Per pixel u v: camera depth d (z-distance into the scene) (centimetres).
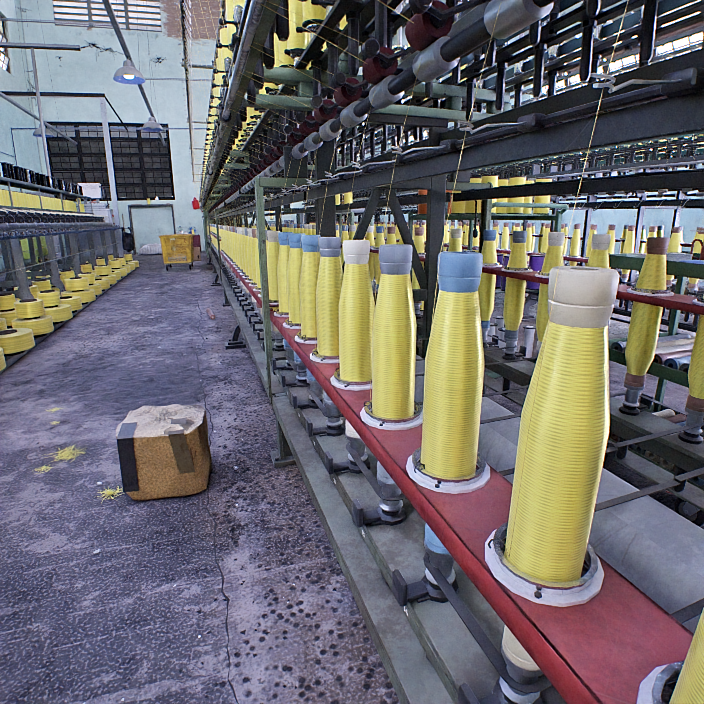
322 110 100.0
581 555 36.1
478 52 135.1
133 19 1202.1
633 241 306.4
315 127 116.4
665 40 235.4
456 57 53.3
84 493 151.7
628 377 111.9
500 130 51.2
